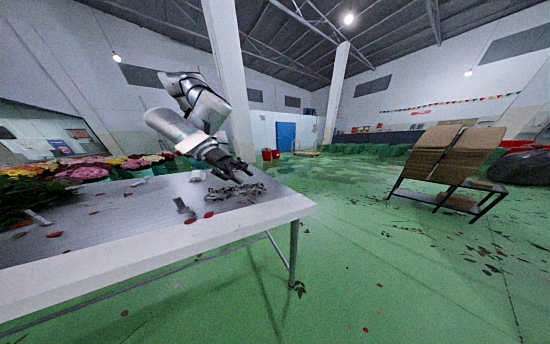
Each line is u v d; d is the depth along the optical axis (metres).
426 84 7.618
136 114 7.197
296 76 10.522
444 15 5.424
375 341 0.510
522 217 1.181
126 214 0.338
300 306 0.624
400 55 7.882
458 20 5.634
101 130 6.611
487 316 0.565
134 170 2.510
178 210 0.321
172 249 0.220
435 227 1.103
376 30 6.183
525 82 5.549
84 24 5.358
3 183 0.367
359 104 10.617
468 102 6.756
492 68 5.987
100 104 6.382
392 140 6.393
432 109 7.759
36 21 4.825
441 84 7.214
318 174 2.784
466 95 6.733
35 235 0.272
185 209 0.329
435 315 0.575
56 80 5.407
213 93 0.384
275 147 7.168
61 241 0.251
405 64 7.984
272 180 0.563
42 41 4.942
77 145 6.479
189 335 0.546
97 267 0.193
